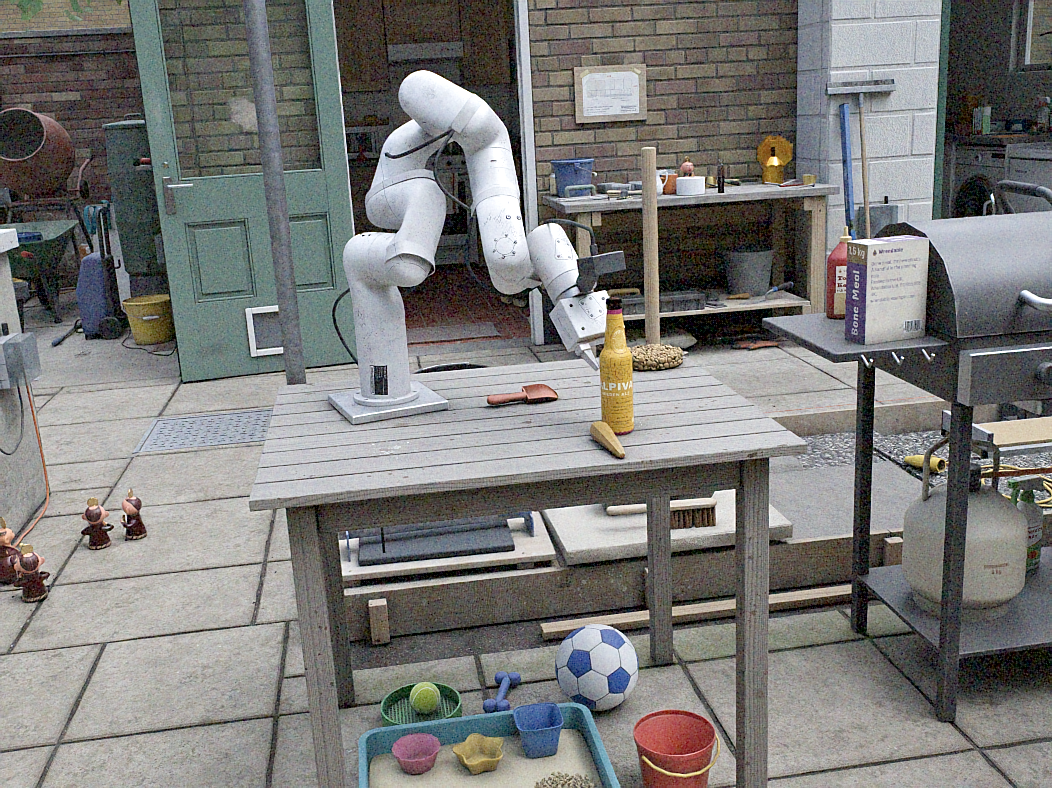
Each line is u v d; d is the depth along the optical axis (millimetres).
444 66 8885
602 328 1788
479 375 2234
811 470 3390
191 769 2158
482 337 6057
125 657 2631
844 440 3823
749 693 1830
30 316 7641
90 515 3288
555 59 5449
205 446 4320
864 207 5349
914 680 2334
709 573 2753
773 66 5630
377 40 8460
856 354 1968
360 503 1651
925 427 3959
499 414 1941
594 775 2001
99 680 2529
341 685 2344
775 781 2018
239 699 2410
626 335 5523
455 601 2663
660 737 2030
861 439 2421
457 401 2044
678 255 5805
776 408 4404
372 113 8890
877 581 2468
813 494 3186
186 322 5319
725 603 2685
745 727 1846
